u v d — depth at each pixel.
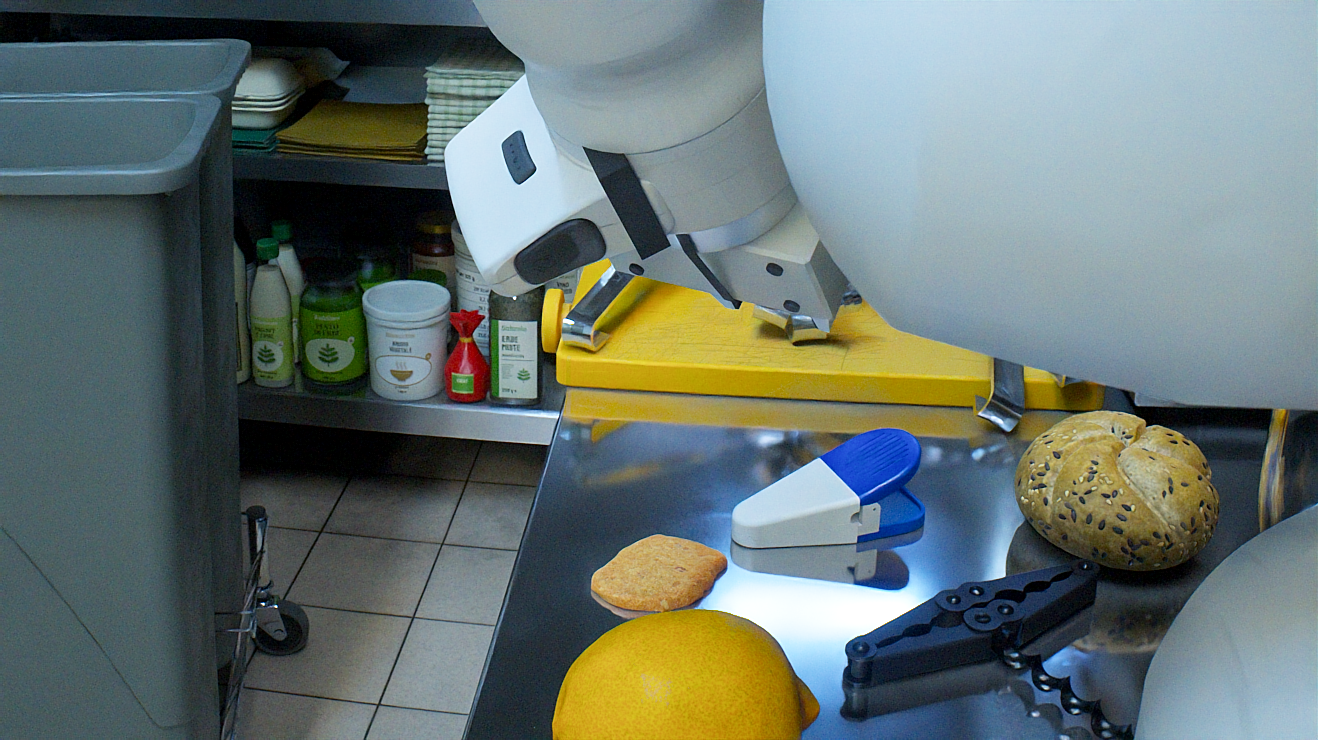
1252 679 0.210
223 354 1.604
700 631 0.473
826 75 0.184
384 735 1.694
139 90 1.470
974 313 0.182
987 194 0.169
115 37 2.344
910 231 0.176
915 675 0.549
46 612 1.290
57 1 2.054
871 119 0.177
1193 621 0.235
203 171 1.517
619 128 0.421
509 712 0.531
